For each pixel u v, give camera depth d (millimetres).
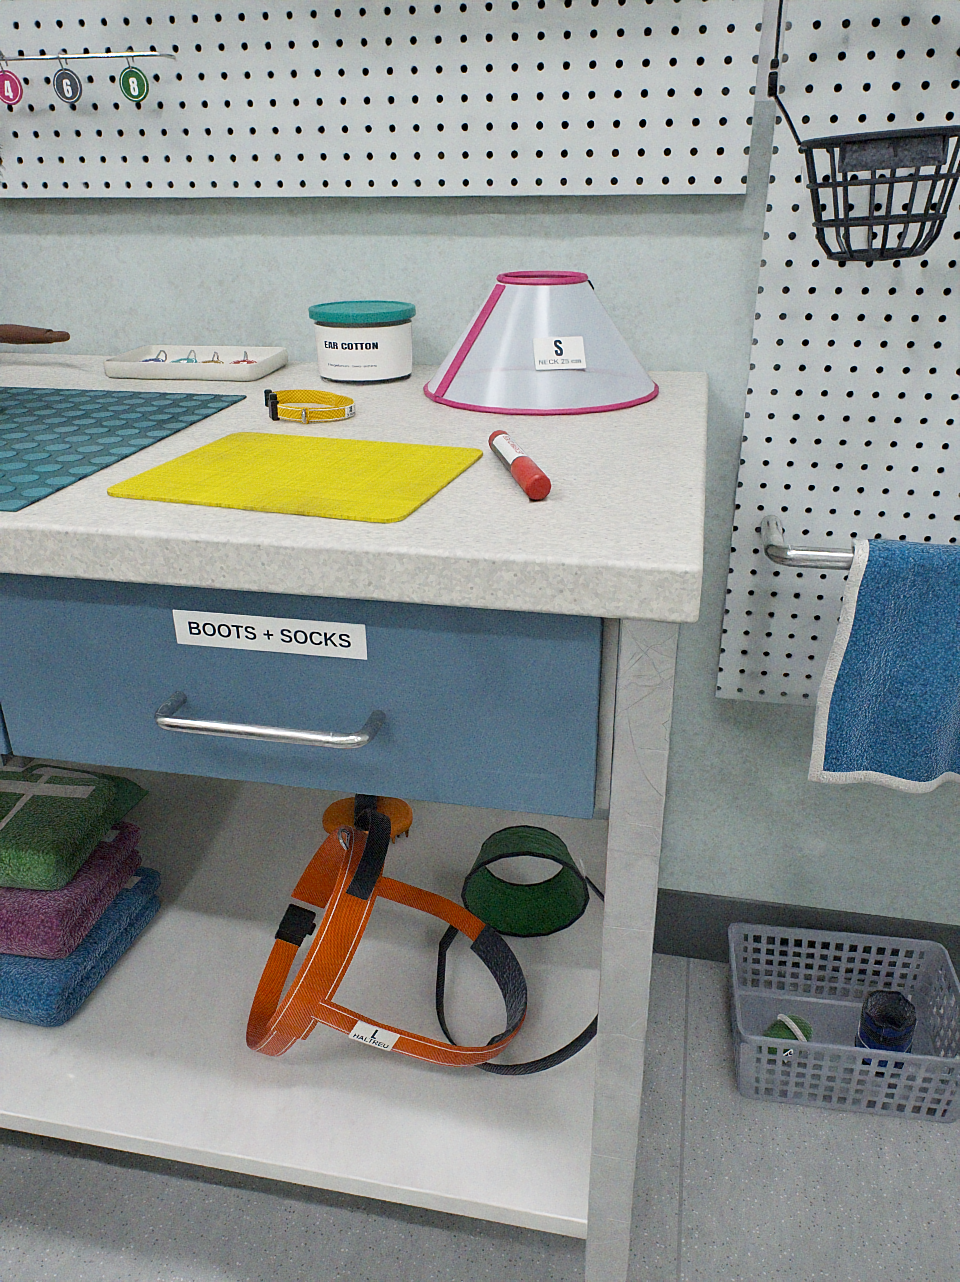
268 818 1335
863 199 959
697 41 934
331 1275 1008
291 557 595
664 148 976
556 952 1101
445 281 1094
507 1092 936
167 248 1142
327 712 663
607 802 668
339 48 998
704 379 1024
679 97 955
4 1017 1008
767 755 1253
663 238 1031
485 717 639
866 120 932
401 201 1069
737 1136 1147
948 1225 1050
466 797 668
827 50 916
